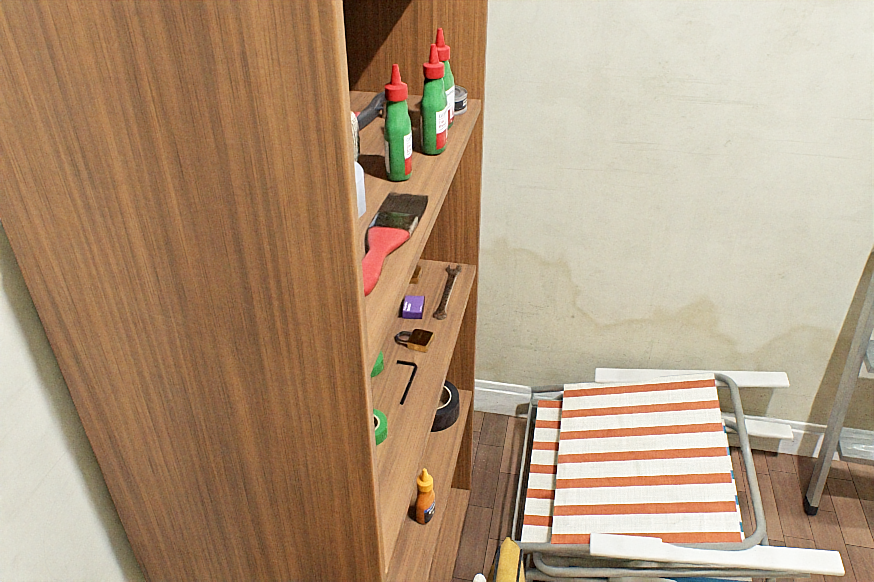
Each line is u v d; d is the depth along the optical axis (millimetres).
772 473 1901
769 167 1539
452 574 1602
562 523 1528
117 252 612
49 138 560
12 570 713
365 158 1032
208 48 491
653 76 1480
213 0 471
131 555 923
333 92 491
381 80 1236
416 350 1199
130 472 791
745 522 1775
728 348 1819
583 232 1715
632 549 1421
